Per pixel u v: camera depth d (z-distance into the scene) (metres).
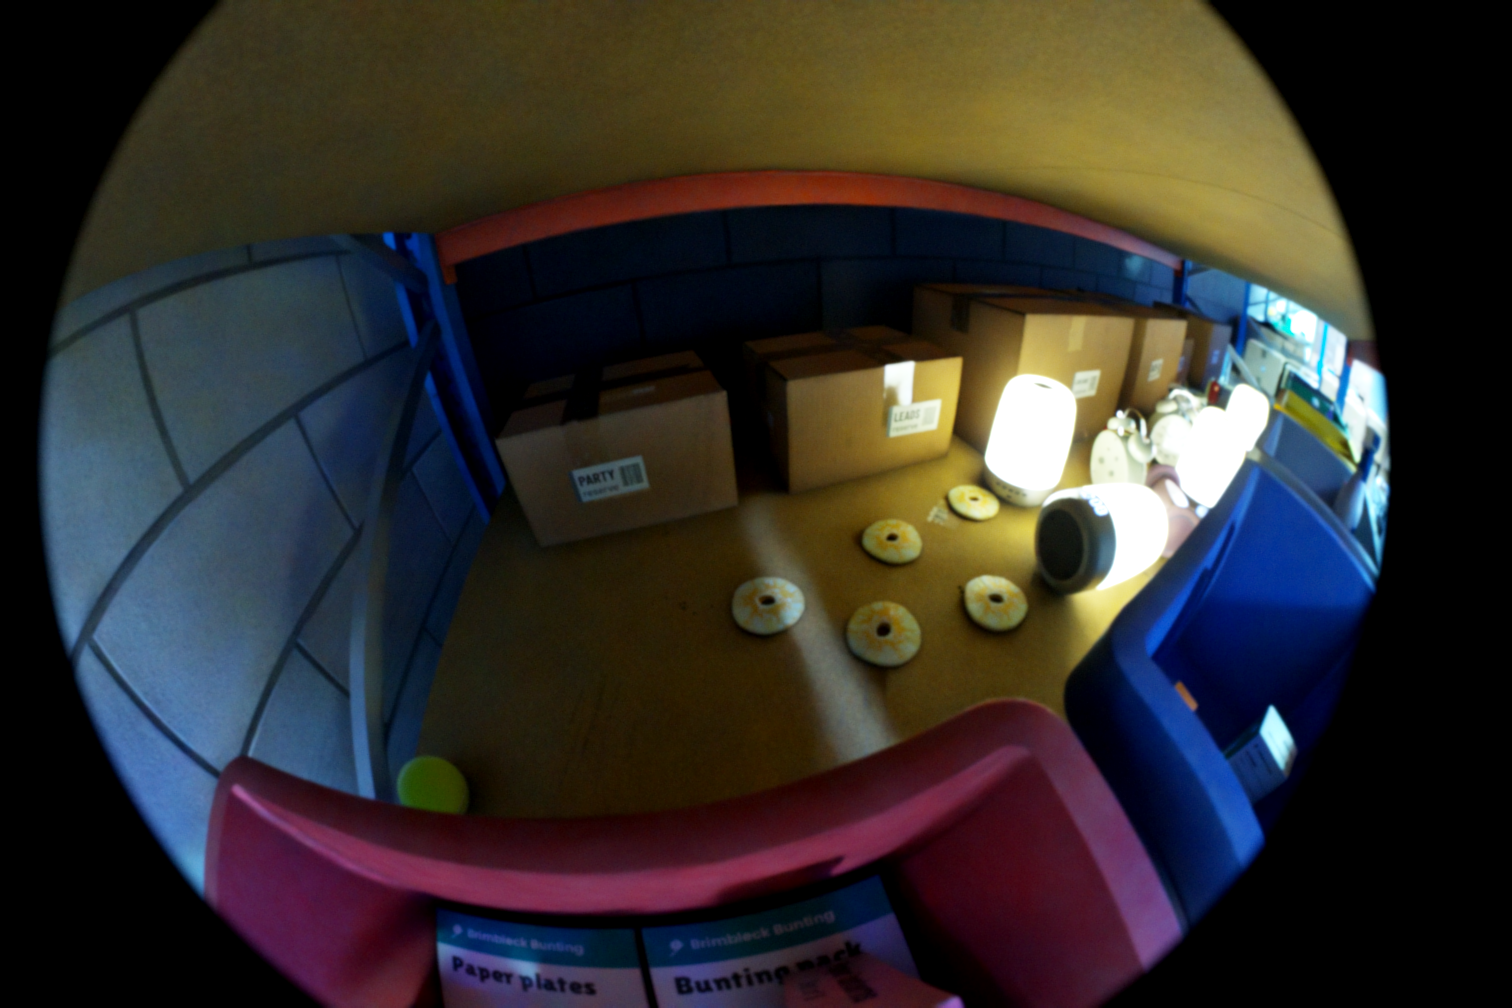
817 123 0.310
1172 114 0.066
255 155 0.069
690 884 0.089
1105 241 0.743
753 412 0.709
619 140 0.314
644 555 0.513
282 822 0.062
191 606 0.145
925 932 0.094
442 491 0.789
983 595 0.363
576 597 0.457
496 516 0.625
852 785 0.092
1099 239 0.737
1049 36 0.072
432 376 0.646
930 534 0.473
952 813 0.109
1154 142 0.118
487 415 0.707
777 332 0.960
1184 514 0.282
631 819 0.089
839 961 0.093
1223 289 1.272
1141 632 0.098
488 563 0.522
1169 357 0.572
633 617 0.424
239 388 0.263
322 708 0.292
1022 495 0.464
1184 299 0.911
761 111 0.273
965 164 0.430
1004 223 0.900
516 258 0.756
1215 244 0.305
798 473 0.571
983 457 0.603
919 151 0.395
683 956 0.109
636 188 0.569
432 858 0.066
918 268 0.935
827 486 0.596
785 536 0.513
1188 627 0.206
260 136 0.060
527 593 0.467
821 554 0.476
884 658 0.331
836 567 0.453
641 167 0.453
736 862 0.079
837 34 0.131
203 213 0.067
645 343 0.917
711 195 0.596
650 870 0.074
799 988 0.068
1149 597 0.109
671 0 0.099
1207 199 0.148
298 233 0.203
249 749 0.147
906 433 0.575
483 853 0.073
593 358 0.905
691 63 0.169
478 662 0.373
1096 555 0.277
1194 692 0.157
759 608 0.406
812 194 0.620
